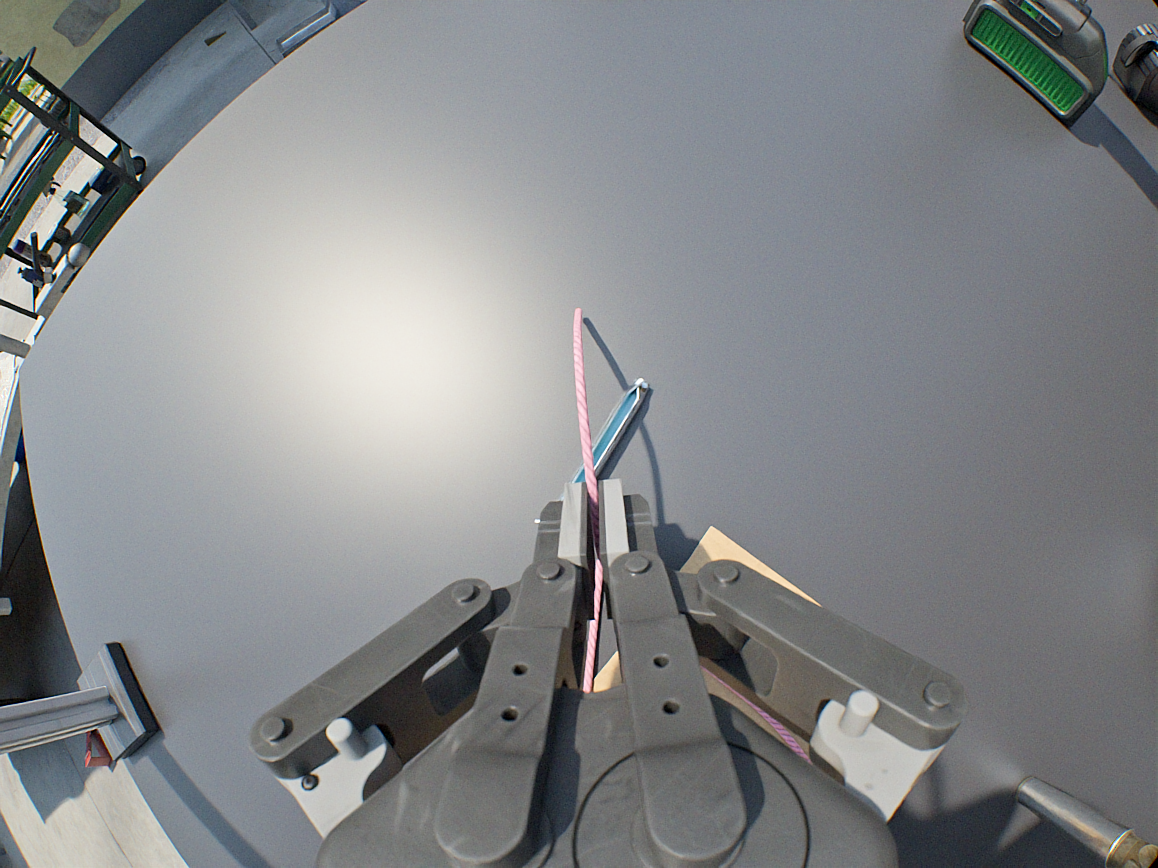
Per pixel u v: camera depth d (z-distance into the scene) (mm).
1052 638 138
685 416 179
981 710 139
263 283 219
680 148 201
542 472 182
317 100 244
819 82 201
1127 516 139
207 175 249
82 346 242
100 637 199
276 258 221
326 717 70
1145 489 138
